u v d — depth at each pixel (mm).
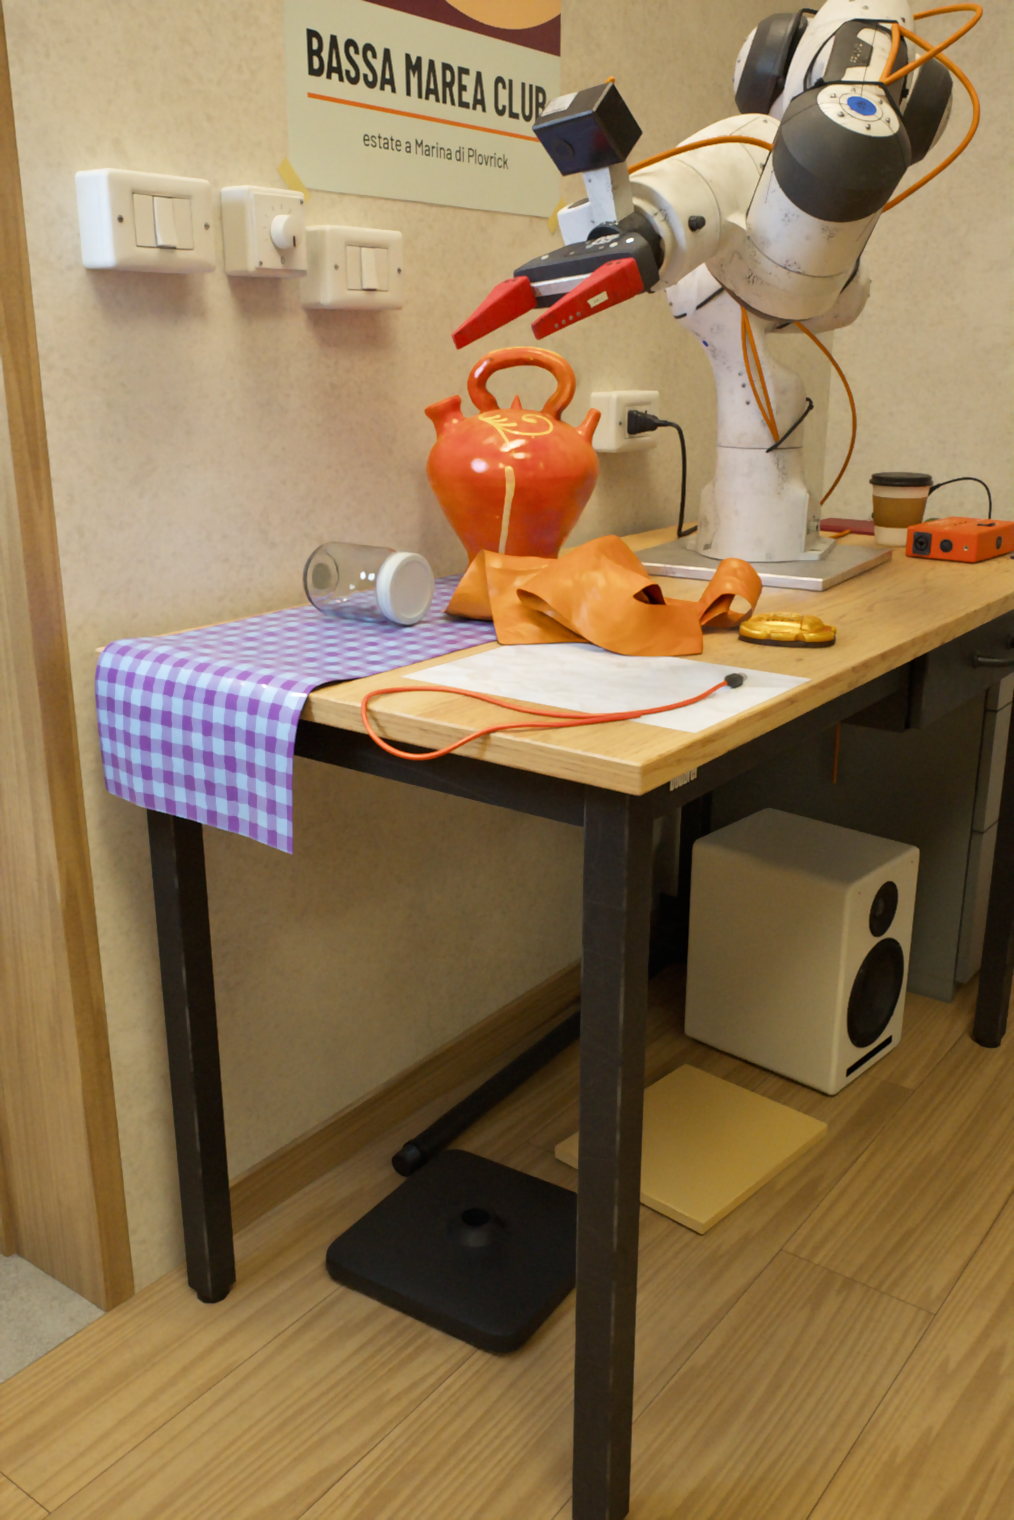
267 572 1492
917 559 1817
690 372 2152
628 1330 1156
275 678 1158
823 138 963
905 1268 1574
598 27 1794
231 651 1271
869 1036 1958
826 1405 1372
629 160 1908
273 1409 1366
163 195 1243
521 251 1750
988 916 2008
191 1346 1452
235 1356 1438
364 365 1555
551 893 2101
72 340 1242
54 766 1312
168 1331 1474
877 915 1916
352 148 1477
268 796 1156
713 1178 1709
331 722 1119
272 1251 1603
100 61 1213
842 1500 1260
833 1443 1325
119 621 1343
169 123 1284
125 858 1404
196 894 1373
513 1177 1692
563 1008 2173
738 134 1068
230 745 1177
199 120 1310
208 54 1305
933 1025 2132
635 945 1037
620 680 1170
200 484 1393
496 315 1017
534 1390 1391
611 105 964
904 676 1444
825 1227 1647
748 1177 1711
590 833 1015
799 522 1701
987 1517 1241
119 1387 1395
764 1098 1893
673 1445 1322
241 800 1186
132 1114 1477
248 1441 1327
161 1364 1426
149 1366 1424
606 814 1001
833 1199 1700
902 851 1941
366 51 1468
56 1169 1488
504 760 1016
